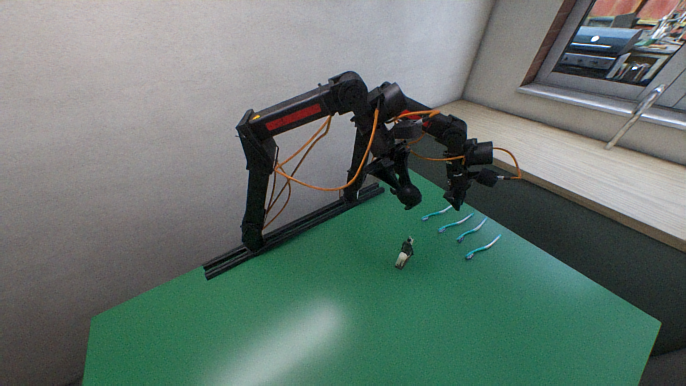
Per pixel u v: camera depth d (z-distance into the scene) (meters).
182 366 0.539
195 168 0.936
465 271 0.713
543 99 1.358
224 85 0.829
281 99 0.974
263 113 0.469
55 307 0.938
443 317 0.612
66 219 0.792
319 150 1.252
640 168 1.029
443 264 0.732
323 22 0.897
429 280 0.692
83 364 1.175
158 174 0.872
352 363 0.538
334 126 1.216
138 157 0.806
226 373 0.527
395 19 1.065
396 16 1.059
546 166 1.051
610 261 0.919
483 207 1.288
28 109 0.612
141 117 0.749
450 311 0.624
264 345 0.568
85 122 0.684
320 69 0.997
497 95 1.545
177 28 0.681
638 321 0.602
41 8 0.540
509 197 1.148
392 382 0.511
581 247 0.980
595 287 0.671
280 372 0.527
